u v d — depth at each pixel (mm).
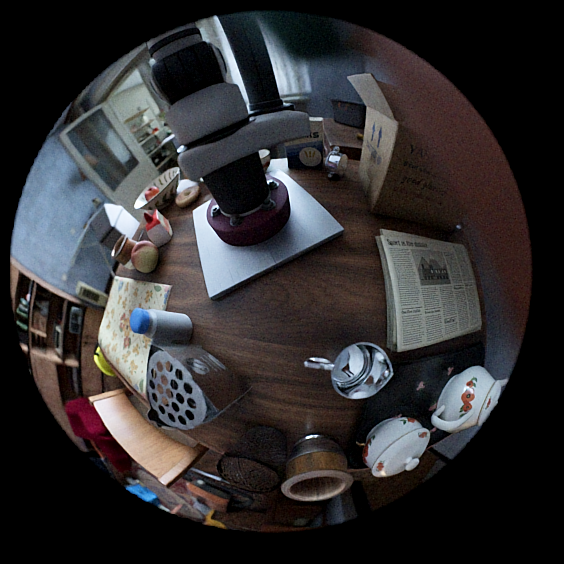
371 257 238
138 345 252
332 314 216
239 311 248
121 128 771
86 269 1139
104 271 1473
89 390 582
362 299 215
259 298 251
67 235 743
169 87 53
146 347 247
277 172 366
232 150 141
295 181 361
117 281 368
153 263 315
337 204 302
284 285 251
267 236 266
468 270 146
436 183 139
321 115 852
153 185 474
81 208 891
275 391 184
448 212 169
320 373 184
